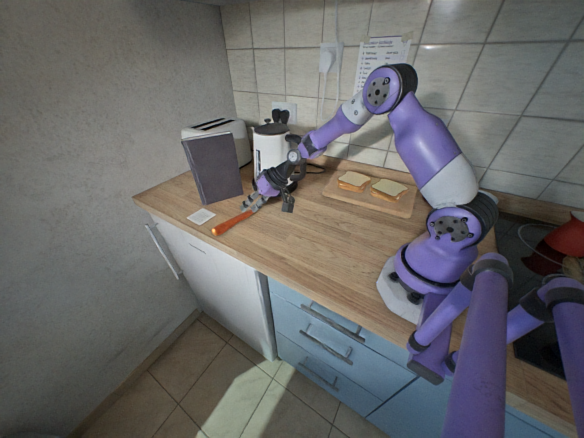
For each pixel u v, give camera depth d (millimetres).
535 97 542
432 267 352
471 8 518
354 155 876
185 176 917
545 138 571
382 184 744
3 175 531
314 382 1085
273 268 525
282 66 832
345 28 666
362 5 617
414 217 669
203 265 827
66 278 712
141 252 904
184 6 737
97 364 905
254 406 1017
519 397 326
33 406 755
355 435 934
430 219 332
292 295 626
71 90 580
